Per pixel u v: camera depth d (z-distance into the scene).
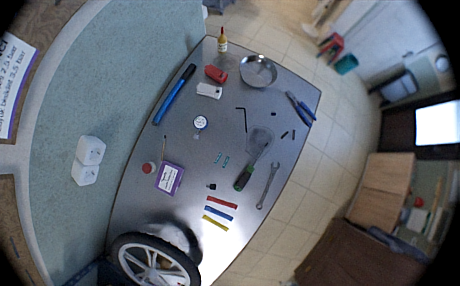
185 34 0.399
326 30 1.203
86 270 0.276
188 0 0.280
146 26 0.240
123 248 0.353
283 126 0.481
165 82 0.483
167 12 0.259
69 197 0.227
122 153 0.436
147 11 0.206
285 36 1.456
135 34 0.230
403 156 0.707
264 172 0.473
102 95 0.248
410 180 0.548
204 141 0.479
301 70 1.424
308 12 1.503
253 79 0.479
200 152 0.478
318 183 1.350
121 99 0.319
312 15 1.441
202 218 0.458
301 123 0.481
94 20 0.118
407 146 0.768
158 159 0.477
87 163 0.239
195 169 0.475
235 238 0.459
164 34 0.315
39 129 0.114
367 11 0.487
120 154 0.427
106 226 0.460
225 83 0.491
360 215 1.051
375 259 0.442
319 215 1.327
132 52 0.260
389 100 1.154
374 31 0.625
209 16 1.479
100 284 0.382
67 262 0.187
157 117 0.460
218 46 0.459
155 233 0.461
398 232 0.493
